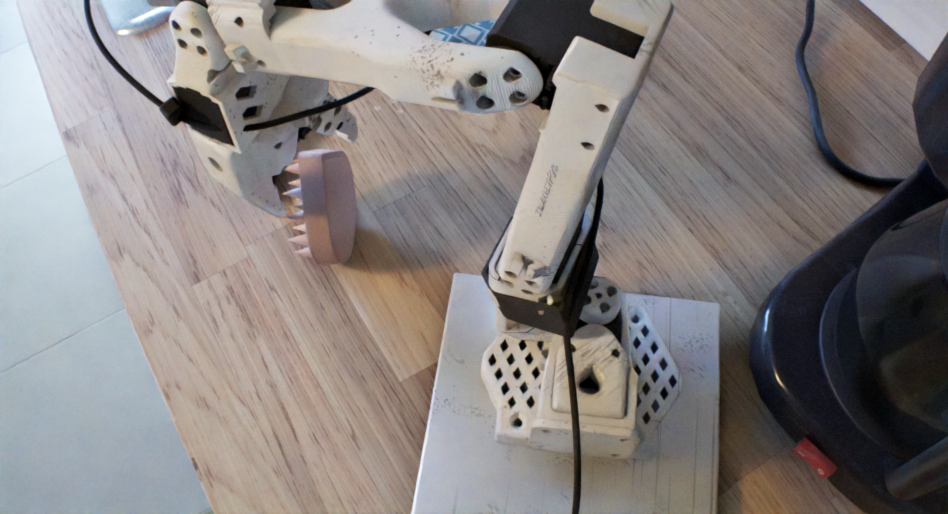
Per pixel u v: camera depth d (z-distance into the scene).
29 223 1.607
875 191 0.513
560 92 0.235
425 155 0.536
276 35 0.276
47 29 0.617
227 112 0.321
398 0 0.272
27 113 1.766
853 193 0.512
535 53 0.238
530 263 0.320
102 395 1.410
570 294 0.361
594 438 0.363
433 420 0.433
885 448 0.383
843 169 0.515
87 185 0.534
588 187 0.268
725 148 0.533
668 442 0.422
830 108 0.550
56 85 0.584
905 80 0.563
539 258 0.314
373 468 0.431
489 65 0.238
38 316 1.495
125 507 1.305
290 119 0.349
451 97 0.246
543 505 0.408
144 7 0.620
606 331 0.379
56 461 1.347
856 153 0.529
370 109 0.558
